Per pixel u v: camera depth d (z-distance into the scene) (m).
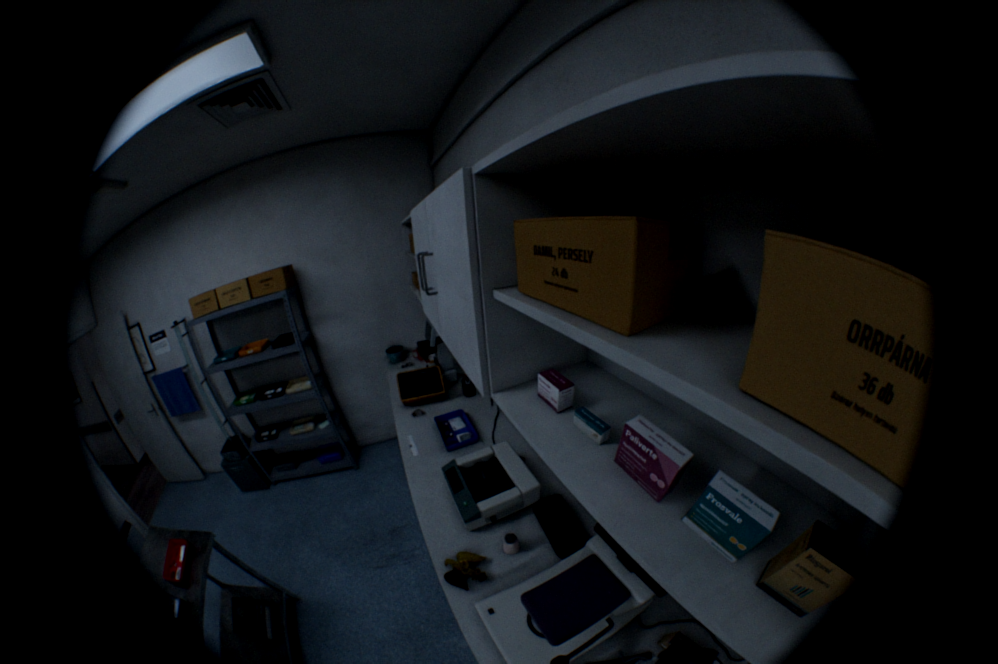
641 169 0.350
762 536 0.129
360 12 0.344
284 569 0.917
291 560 1.011
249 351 1.370
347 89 0.828
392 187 1.743
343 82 0.753
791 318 0.105
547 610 0.319
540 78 0.555
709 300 0.358
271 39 0.263
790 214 0.190
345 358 1.996
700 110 0.116
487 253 0.482
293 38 0.322
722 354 0.211
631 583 0.341
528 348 0.599
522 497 0.833
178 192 0.788
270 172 1.236
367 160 1.576
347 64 0.625
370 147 1.546
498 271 0.504
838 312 0.070
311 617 0.659
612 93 0.143
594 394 0.557
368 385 2.162
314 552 1.144
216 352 1.345
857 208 0.085
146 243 0.698
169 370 1.085
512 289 0.496
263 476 1.560
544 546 0.710
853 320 0.059
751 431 0.125
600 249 0.272
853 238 0.105
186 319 1.143
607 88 0.397
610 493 0.321
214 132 0.551
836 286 0.069
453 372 1.733
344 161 1.497
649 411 0.478
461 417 1.418
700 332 0.264
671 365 0.207
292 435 1.698
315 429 1.806
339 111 1.025
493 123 0.865
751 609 0.081
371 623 0.764
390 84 0.907
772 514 0.138
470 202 0.445
